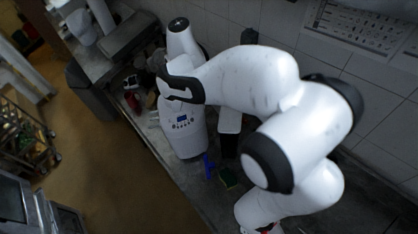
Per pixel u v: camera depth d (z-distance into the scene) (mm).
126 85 1501
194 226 1852
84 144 2765
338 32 590
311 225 824
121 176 2344
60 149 2870
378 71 569
